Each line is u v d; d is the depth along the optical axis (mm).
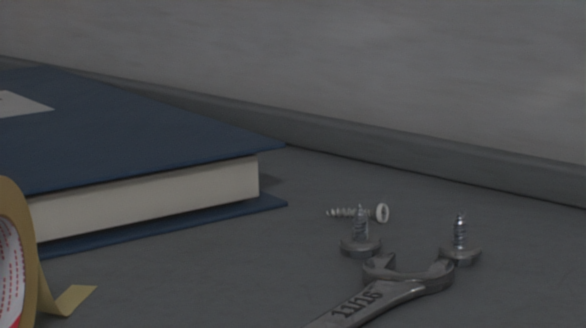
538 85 671
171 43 879
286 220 655
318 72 784
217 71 851
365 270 559
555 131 670
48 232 617
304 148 790
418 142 722
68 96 801
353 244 589
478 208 663
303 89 797
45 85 837
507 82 685
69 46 966
